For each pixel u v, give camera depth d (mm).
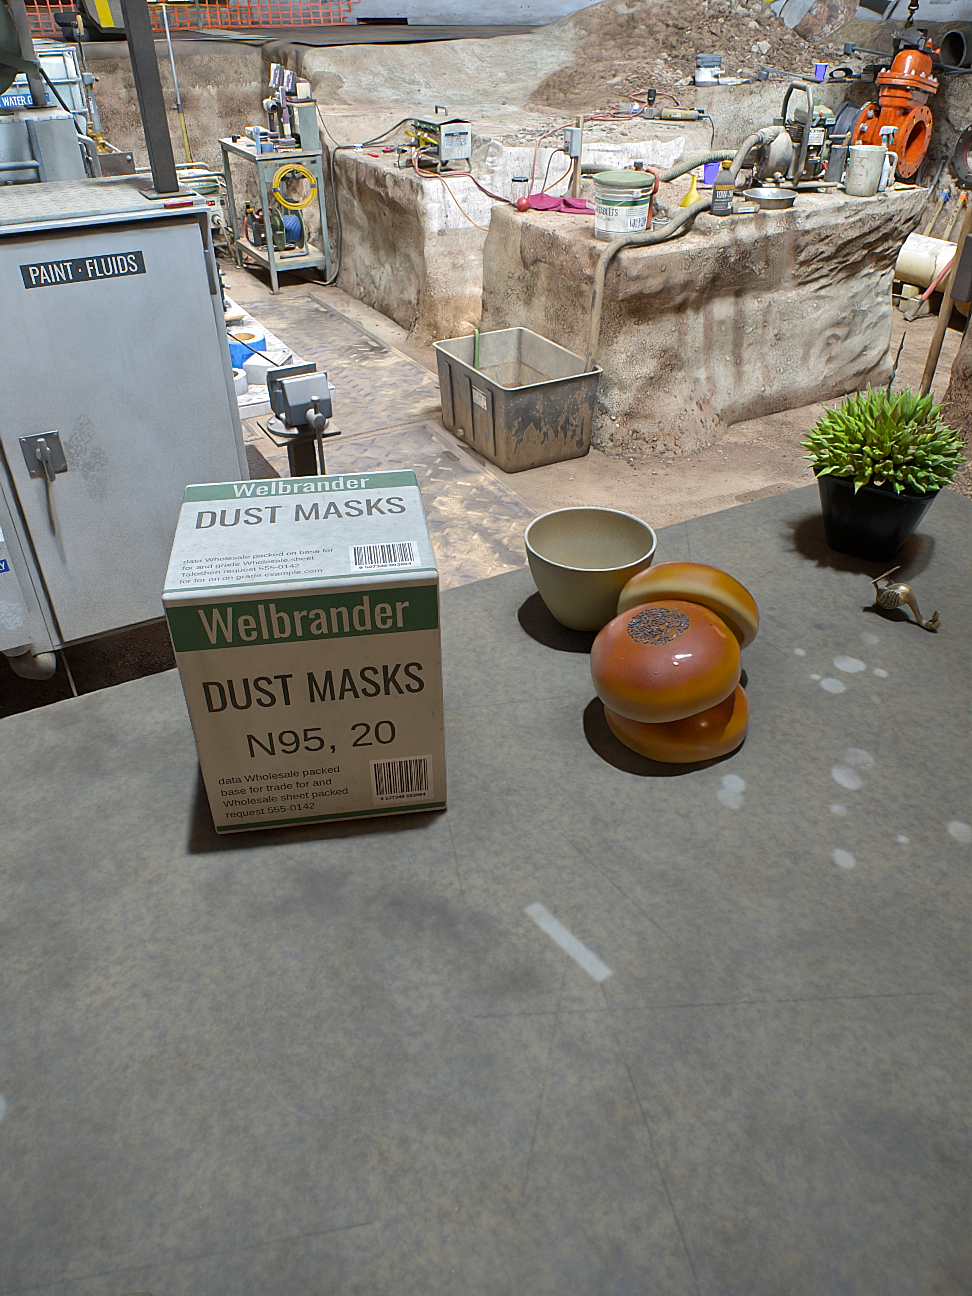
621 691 599
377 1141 428
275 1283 383
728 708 622
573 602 718
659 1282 382
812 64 7690
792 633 748
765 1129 431
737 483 4176
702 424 4491
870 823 583
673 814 591
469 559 3658
